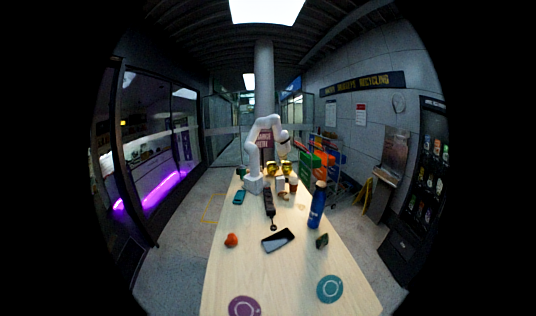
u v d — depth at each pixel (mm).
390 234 518
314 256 323
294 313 134
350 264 234
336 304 118
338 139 2354
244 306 157
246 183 782
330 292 167
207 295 159
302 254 343
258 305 166
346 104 2080
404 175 700
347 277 192
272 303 175
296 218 534
